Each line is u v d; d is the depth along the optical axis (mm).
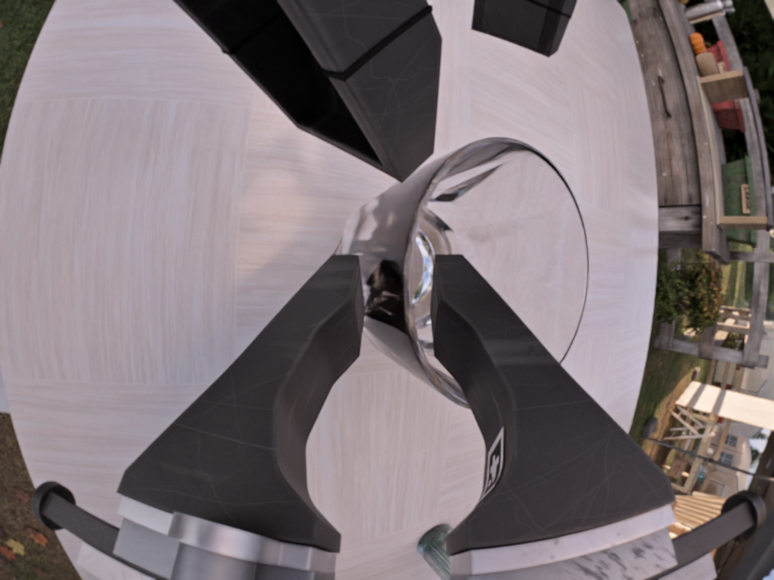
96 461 113
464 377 84
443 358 93
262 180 150
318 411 82
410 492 211
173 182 129
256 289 154
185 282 137
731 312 5096
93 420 114
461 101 204
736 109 594
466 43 203
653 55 625
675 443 4447
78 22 86
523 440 51
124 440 122
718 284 1695
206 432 53
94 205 111
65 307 107
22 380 93
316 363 77
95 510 110
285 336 72
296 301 82
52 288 103
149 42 110
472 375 78
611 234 321
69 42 87
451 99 199
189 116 128
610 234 320
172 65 119
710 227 551
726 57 562
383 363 191
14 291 91
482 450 243
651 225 398
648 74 659
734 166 654
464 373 84
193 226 136
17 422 90
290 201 158
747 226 518
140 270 126
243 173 145
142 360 128
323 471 178
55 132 94
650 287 408
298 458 65
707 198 551
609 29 337
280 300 160
